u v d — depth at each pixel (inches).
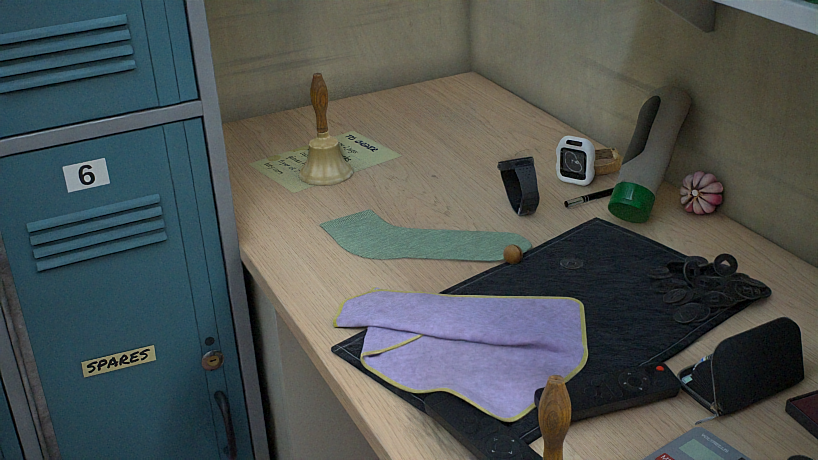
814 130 45.98
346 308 46.23
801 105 46.33
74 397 52.27
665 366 40.07
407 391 40.37
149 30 46.20
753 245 49.85
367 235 52.47
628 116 58.80
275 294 47.93
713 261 48.66
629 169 51.60
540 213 53.96
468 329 43.18
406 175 59.04
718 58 50.63
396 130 65.25
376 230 52.91
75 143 46.86
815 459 36.04
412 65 73.32
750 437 37.24
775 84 47.50
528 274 47.99
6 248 47.45
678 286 46.26
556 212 53.98
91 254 49.29
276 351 54.33
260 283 50.23
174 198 50.17
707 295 44.59
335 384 41.89
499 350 42.43
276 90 69.44
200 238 51.70
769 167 49.21
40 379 51.00
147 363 53.35
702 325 43.52
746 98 49.50
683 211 53.40
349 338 43.91
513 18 68.04
